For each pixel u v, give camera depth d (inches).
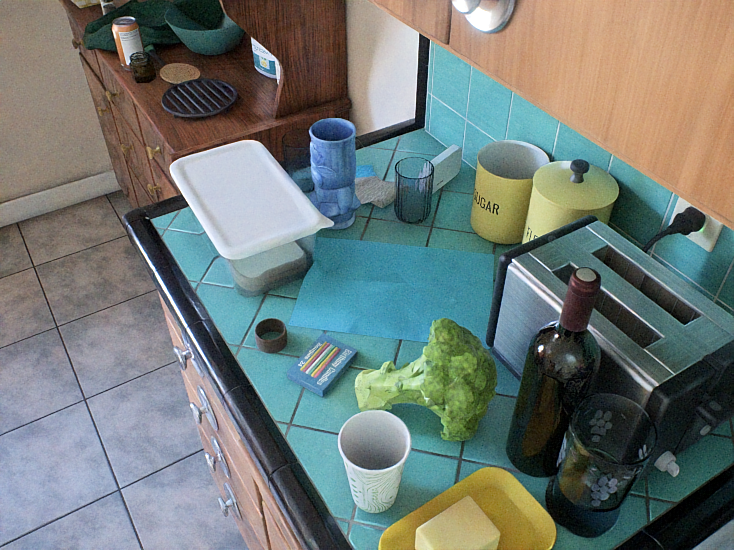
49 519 69.87
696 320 30.49
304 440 34.53
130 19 68.38
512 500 31.80
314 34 60.26
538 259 33.51
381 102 61.21
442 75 51.13
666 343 29.50
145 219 47.51
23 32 91.04
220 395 36.91
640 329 31.72
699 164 20.78
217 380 37.20
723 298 36.47
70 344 87.16
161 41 73.01
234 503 57.11
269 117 63.49
